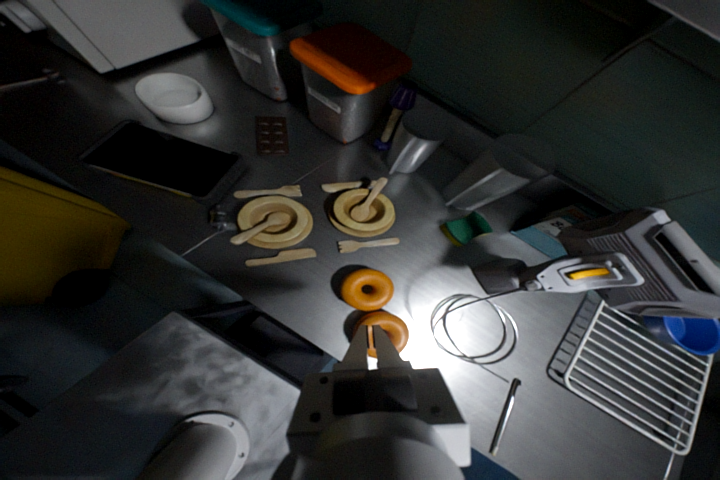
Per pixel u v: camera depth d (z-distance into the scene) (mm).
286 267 417
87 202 977
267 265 413
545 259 514
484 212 527
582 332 473
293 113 527
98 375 348
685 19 132
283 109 525
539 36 333
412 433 110
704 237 439
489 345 433
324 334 393
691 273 237
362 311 415
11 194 742
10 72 447
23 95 437
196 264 394
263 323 895
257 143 483
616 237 274
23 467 306
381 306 389
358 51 379
